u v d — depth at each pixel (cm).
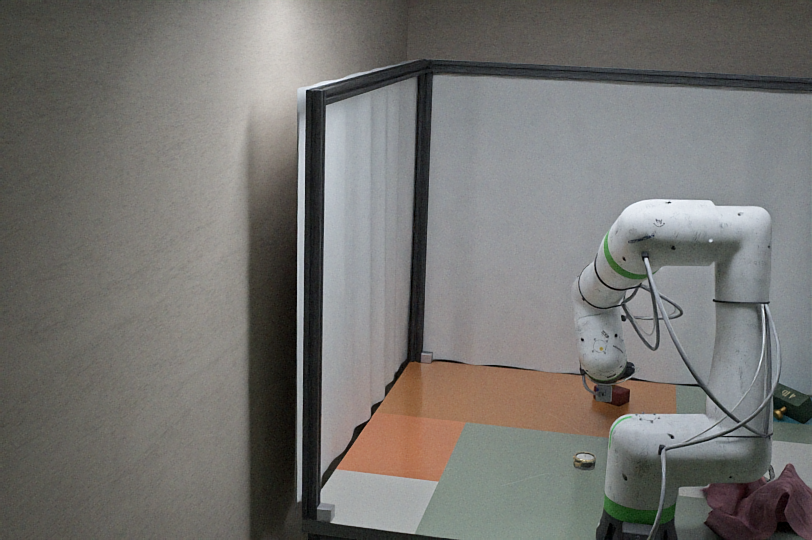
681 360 301.7
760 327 207.7
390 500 228.6
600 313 244.2
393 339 295.2
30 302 137.3
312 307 209.5
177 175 174.6
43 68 133.8
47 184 136.9
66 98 139.4
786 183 286.6
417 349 312.8
